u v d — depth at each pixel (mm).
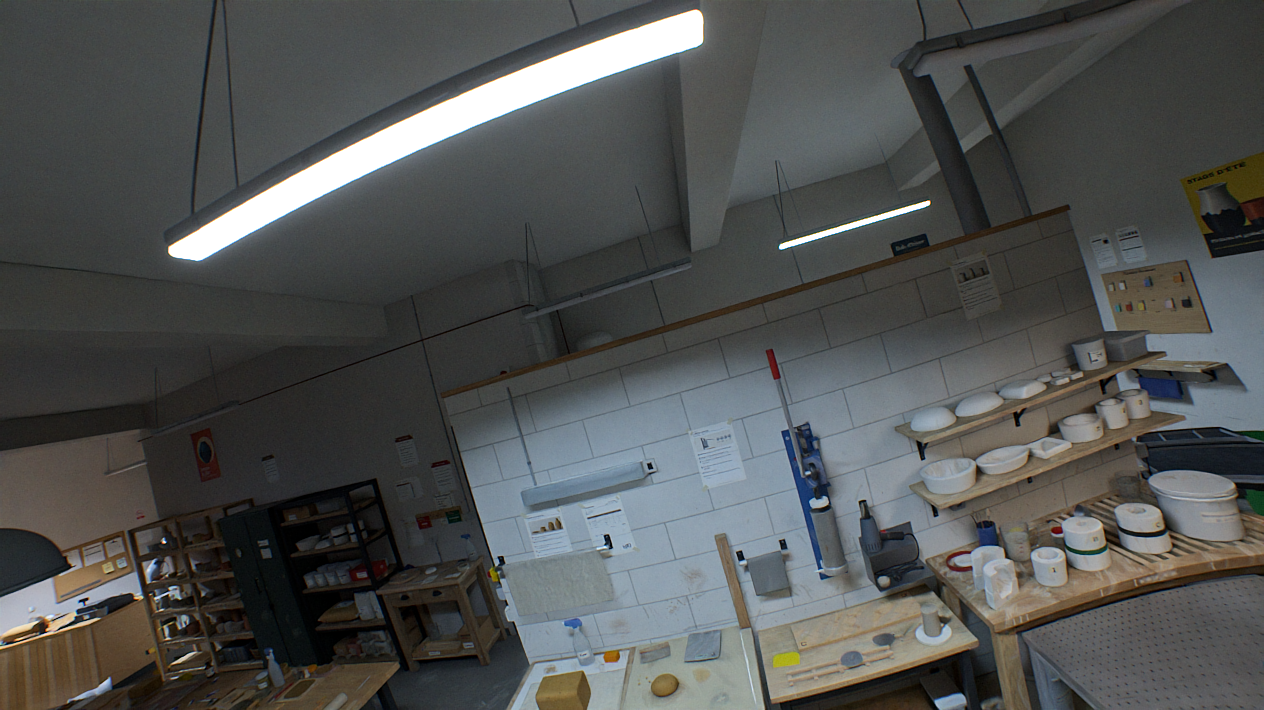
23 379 2857
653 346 2254
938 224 4263
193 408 4677
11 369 2628
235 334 2624
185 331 2270
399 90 1558
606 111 2167
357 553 4308
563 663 2207
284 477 4454
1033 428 1988
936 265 2080
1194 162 2457
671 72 1663
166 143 1316
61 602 5330
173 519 4230
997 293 2033
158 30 959
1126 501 1789
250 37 1083
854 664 1655
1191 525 1451
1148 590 1416
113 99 1089
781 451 2159
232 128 891
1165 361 2929
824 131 3149
